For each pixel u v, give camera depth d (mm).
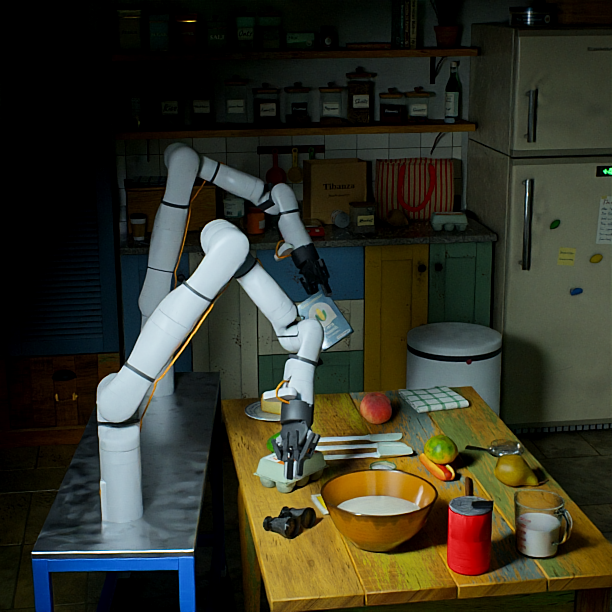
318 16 5389
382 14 5429
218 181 3471
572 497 4693
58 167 4926
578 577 2454
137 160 5428
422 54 5260
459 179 5671
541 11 5063
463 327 4489
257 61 5401
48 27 4790
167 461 3077
